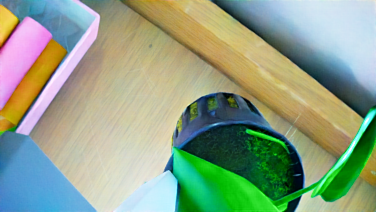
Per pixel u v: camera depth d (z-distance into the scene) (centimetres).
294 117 33.6
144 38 34.1
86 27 32.6
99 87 33.2
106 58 33.5
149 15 32.8
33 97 30.5
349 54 29.4
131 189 33.2
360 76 31.0
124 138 33.3
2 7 28.0
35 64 30.1
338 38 28.5
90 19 29.9
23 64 28.3
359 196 36.5
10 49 28.1
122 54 33.7
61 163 32.4
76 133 32.7
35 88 30.3
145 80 33.9
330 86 35.5
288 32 32.0
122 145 33.3
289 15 29.8
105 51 33.5
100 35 33.5
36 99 32.1
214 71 34.9
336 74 33.1
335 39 28.8
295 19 29.8
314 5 26.9
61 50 30.7
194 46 33.0
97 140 33.0
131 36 33.9
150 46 34.1
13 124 29.9
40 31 28.5
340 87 34.6
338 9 25.7
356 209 36.4
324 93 30.0
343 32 27.5
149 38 34.1
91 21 30.2
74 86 32.9
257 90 33.3
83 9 28.7
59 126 32.5
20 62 28.2
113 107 33.3
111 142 33.1
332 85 35.1
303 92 29.7
